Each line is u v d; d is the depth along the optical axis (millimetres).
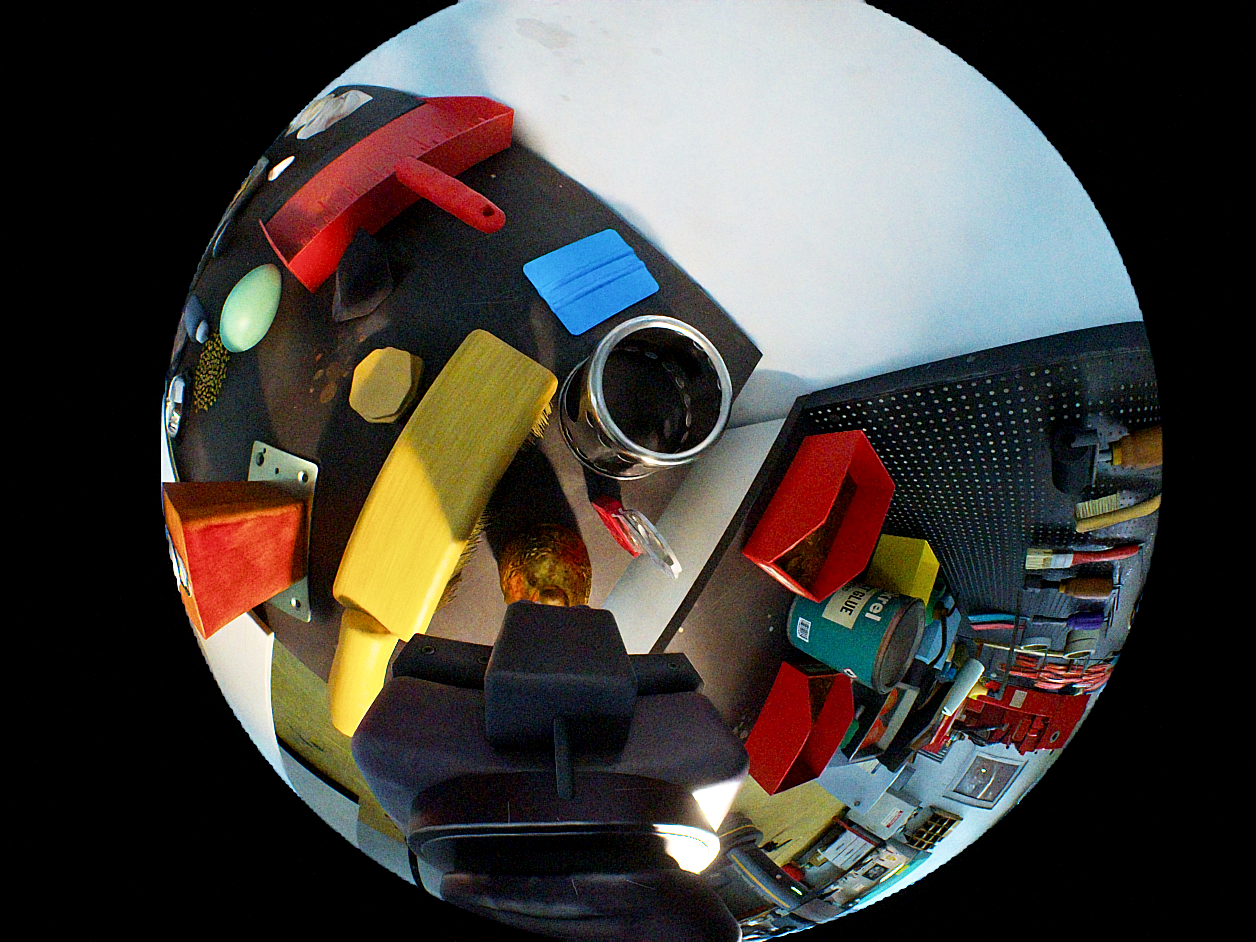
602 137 191
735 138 152
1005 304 127
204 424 77
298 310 134
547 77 139
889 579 356
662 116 156
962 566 371
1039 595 260
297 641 119
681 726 61
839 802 1928
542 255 224
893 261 168
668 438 265
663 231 264
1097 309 56
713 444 180
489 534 202
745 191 188
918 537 397
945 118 60
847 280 205
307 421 144
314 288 137
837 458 272
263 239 92
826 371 303
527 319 219
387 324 173
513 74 136
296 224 113
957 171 85
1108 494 95
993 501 235
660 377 264
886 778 730
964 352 181
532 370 159
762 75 99
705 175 191
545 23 77
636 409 254
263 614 104
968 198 94
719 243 245
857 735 380
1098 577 124
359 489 163
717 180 191
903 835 1164
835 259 197
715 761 51
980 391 170
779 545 259
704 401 228
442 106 159
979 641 531
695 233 248
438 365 191
